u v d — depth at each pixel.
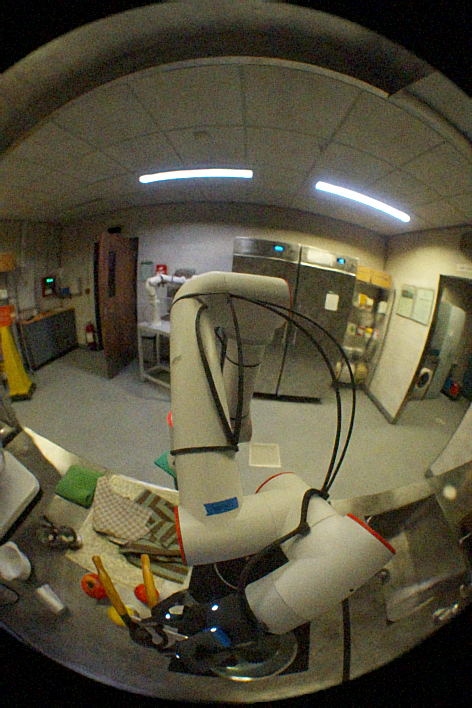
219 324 0.396
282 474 0.238
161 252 2.865
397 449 1.629
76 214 2.412
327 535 0.120
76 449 1.467
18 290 2.146
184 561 0.126
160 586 0.241
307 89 0.340
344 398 2.725
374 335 2.539
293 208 2.367
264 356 2.395
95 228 2.775
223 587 0.258
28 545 0.192
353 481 1.361
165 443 1.787
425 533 0.295
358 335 2.587
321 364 2.342
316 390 2.478
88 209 2.320
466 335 2.435
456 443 0.899
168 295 3.012
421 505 0.397
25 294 2.302
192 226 2.673
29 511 0.296
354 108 0.355
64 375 2.622
